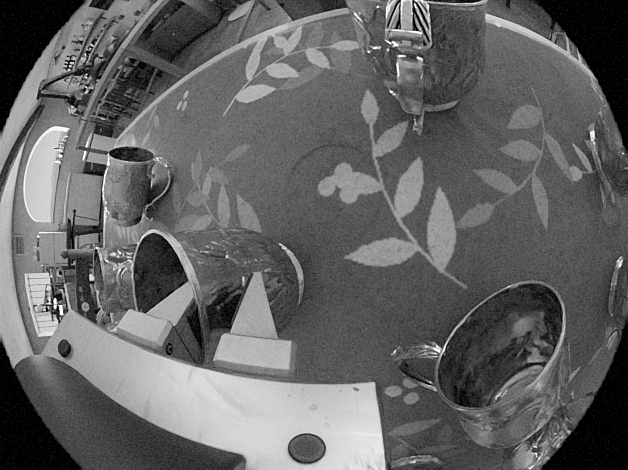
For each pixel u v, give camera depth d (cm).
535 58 6.2
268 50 18.0
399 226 13.8
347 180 15.3
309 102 16.4
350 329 15.1
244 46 19.4
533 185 9.4
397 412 13.2
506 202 10.6
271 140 17.9
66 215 194.3
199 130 22.3
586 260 6.4
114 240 35.9
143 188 23.5
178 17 111.6
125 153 23.0
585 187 6.2
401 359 11.5
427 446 11.4
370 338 14.5
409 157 13.5
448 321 12.3
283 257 13.4
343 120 15.3
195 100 23.0
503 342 9.8
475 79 7.5
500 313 9.5
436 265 12.8
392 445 12.9
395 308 13.8
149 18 38.7
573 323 6.6
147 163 22.1
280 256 13.1
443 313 12.5
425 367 12.7
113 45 41.1
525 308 8.1
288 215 17.2
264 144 18.2
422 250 13.2
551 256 8.7
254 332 6.2
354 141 15.0
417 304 13.2
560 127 7.0
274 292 11.3
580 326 5.9
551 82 6.1
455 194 12.2
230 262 9.9
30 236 130.9
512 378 8.9
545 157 8.6
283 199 17.4
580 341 5.4
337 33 14.8
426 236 13.1
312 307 16.3
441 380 8.3
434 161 12.8
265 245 12.8
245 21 96.4
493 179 11.0
